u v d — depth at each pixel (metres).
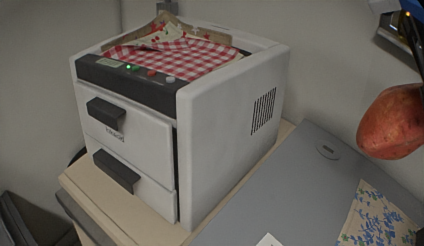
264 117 0.564
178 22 0.605
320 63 0.609
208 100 0.378
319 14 0.523
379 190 0.570
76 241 1.430
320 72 0.625
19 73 0.766
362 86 0.554
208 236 0.486
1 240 0.789
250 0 0.629
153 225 0.550
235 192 0.601
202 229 0.495
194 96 0.351
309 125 0.709
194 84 0.363
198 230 0.542
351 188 0.567
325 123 0.703
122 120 0.458
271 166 0.595
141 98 0.411
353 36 0.493
